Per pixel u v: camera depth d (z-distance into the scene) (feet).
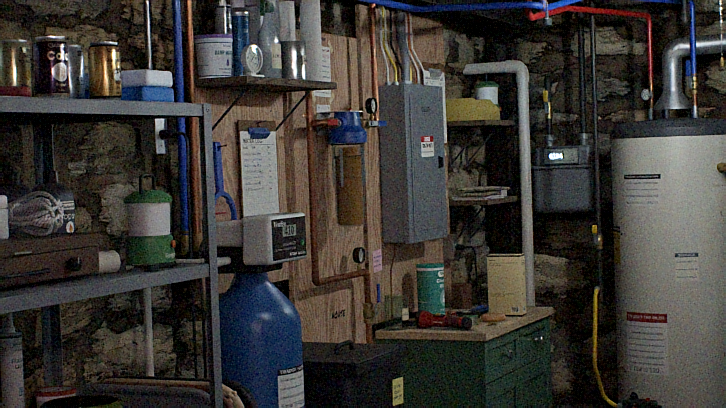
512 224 20.029
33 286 8.544
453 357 15.548
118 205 11.741
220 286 12.813
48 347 10.607
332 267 14.983
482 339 15.352
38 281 8.507
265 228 11.465
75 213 11.171
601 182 19.495
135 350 11.949
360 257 15.228
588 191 19.134
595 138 17.878
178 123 12.012
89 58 9.182
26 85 8.820
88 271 8.984
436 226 16.817
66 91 8.687
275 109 13.856
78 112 8.531
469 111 18.230
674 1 17.663
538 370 17.183
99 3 11.494
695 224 17.485
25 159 10.709
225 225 11.721
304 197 14.404
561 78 20.020
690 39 17.982
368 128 15.170
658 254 17.600
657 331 17.654
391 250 16.454
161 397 10.266
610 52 19.678
